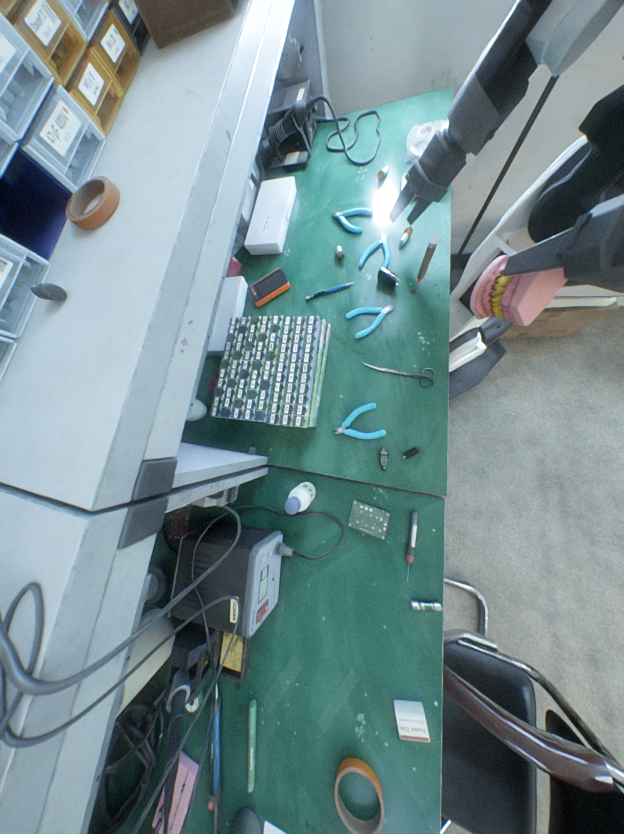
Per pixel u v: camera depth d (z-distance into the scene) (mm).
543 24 232
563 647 856
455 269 1305
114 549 180
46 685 139
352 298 515
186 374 237
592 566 887
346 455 438
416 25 572
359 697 357
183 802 371
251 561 349
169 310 209
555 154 775
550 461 996
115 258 225
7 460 195
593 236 151
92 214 235
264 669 397
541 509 965
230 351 489
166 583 470
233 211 289
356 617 382
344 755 345
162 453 217
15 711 139
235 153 282
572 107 669
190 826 371
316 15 528
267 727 377
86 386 192
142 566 207
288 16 389
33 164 239
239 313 559
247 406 444
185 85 274
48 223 273
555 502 959
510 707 563
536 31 237
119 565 186
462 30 571
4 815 132
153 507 209
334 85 687
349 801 332
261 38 316
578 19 219
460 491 1051
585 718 803
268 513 459
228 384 475
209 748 390
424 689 340
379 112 632
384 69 646
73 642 158
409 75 651
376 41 602
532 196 366
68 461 177
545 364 1086
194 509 501
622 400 984
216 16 285
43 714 145
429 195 389
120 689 198
